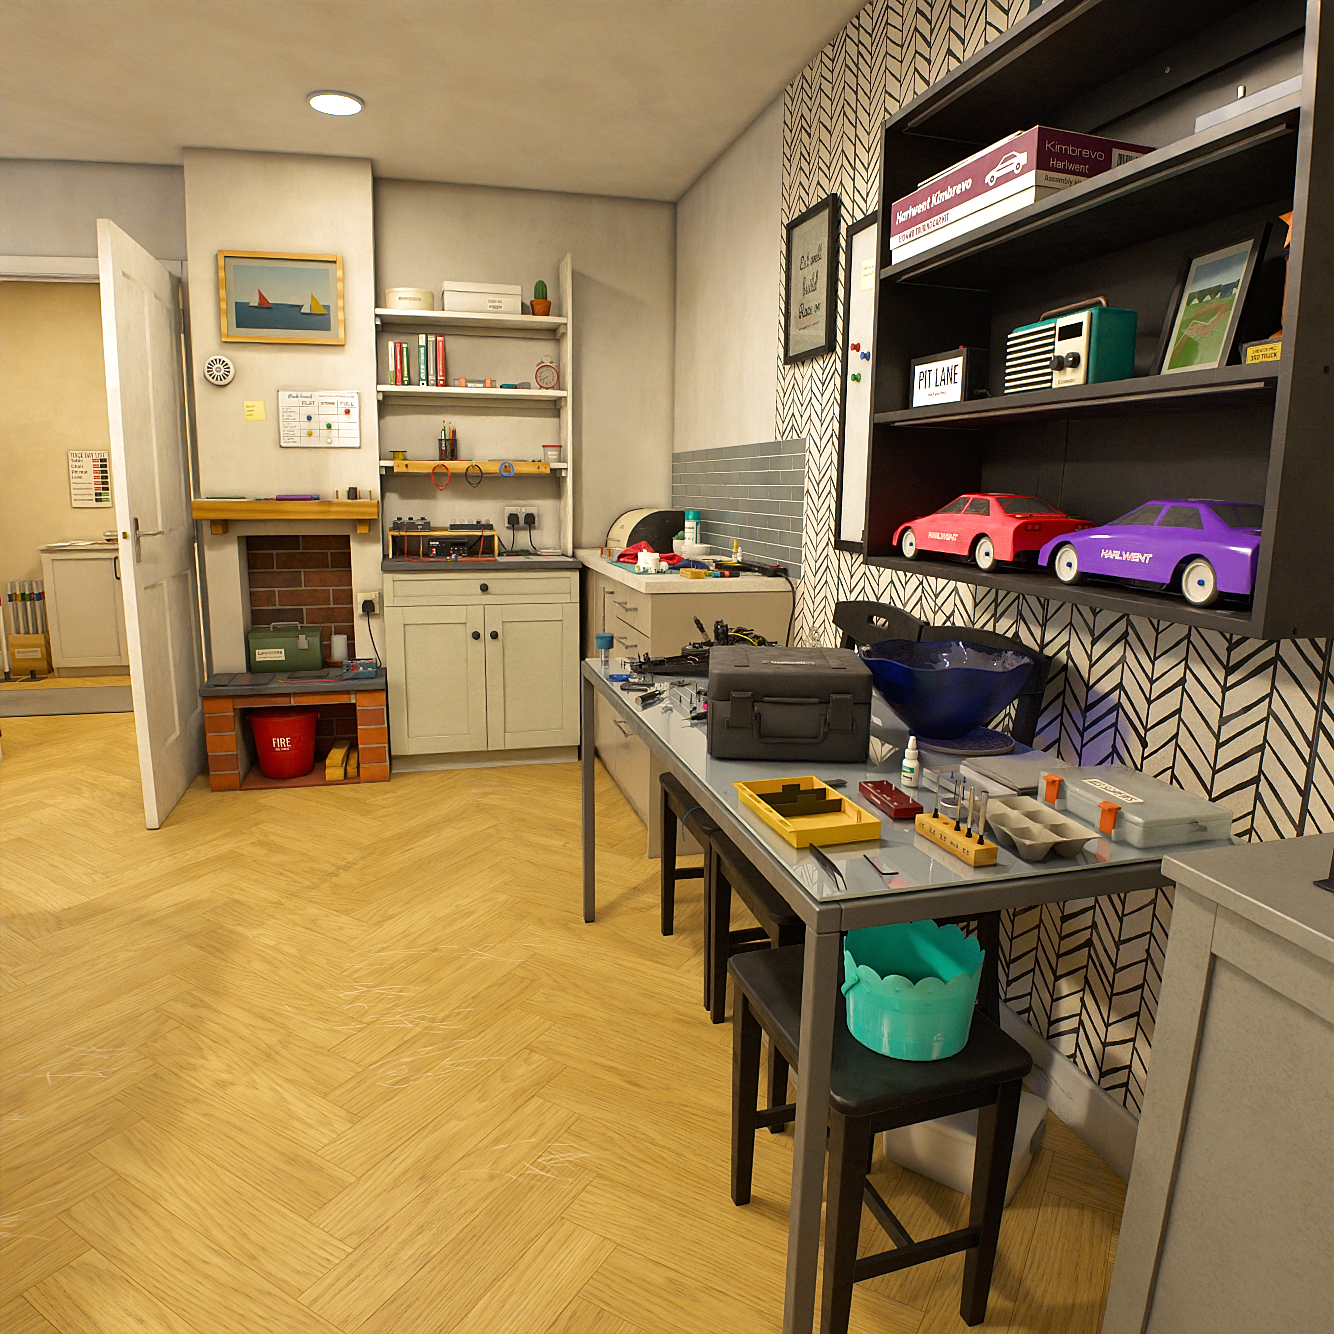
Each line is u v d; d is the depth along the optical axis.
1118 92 1.475
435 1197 1.527
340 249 3.548
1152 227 1.377
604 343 4.112
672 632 2.866
